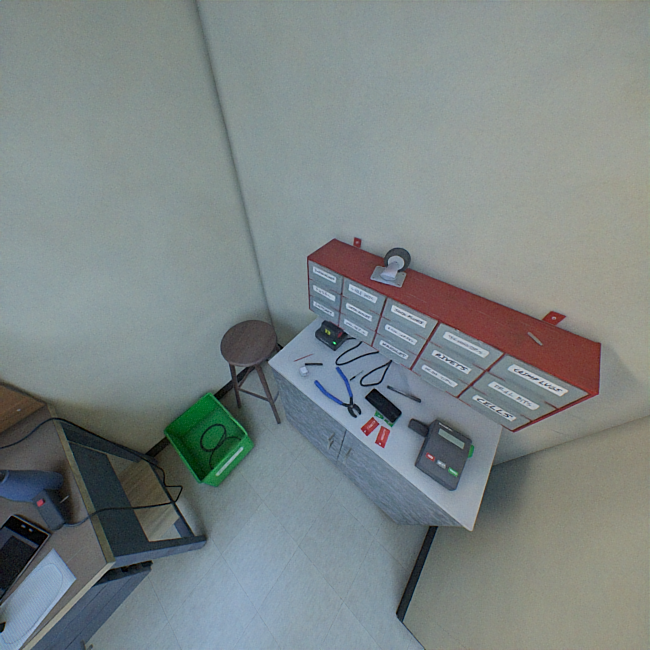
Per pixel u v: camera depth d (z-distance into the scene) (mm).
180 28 729
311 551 1266
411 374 1003
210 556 1261
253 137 894
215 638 1080
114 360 1071
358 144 659
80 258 810
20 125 597
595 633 441
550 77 395
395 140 595
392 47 499
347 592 1165
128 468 1384
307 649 1054
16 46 544
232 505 1405
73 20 584
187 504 1412
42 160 650
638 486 514
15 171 625
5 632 551
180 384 1459
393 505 1103
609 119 382
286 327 1756
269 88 736
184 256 1087
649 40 326
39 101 602
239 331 1369
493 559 770
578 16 349
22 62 559
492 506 931
